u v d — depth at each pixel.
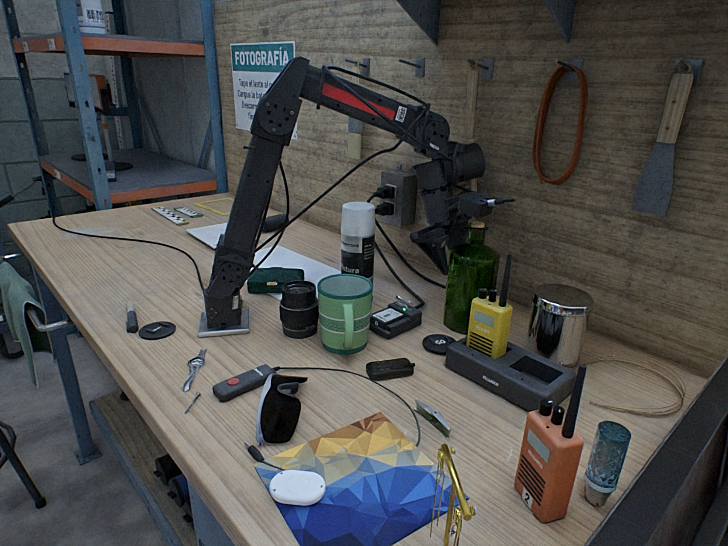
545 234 0.900
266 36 1.390
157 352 0.773
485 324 0.714
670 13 0.678
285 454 0.572
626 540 0.375
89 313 0.888
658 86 0.710
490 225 0.984
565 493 0.485
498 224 0.970
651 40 0.703
